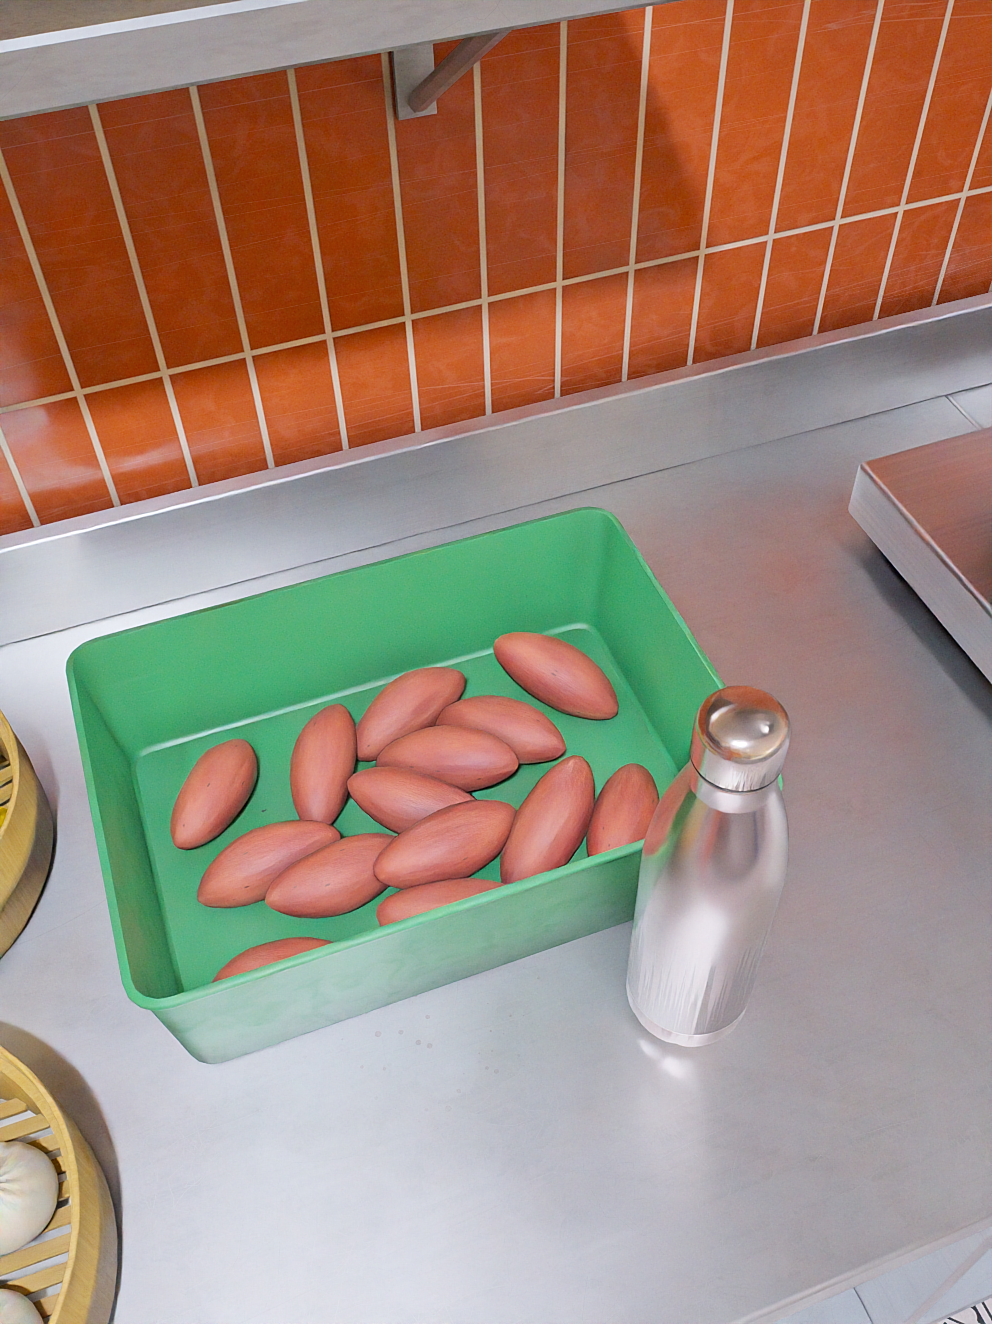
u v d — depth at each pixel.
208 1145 0.748
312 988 0.739
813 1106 0.756
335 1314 0.685
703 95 0.929
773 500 1.122
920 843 0.879
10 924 0.821
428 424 1.064
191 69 0.501
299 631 0.920
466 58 0.708
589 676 0.934
